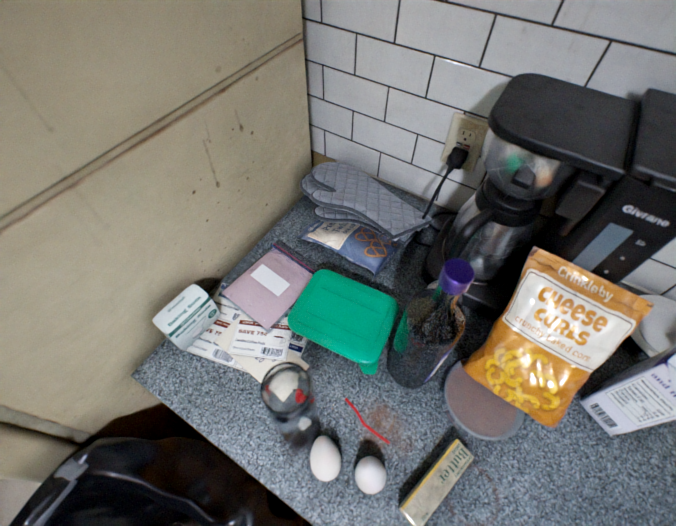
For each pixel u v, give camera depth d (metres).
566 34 0.488
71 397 0.513
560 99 0.450
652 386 0.442
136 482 0.526
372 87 0.709
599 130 0.412
